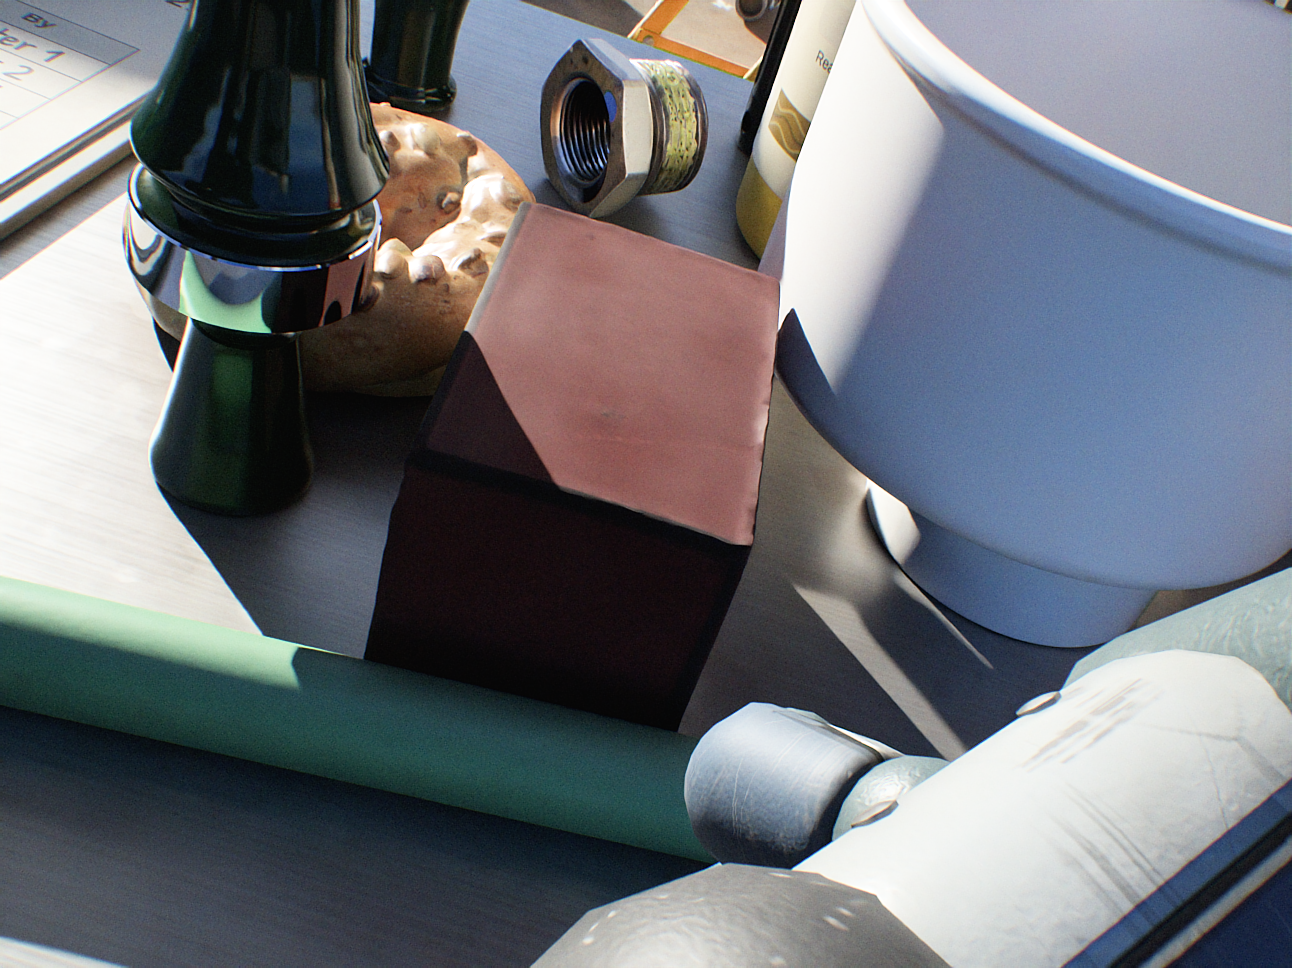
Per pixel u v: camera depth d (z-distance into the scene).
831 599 0.269
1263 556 0.244
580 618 0.206
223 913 0.188
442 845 0.205
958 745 0.249
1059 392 0.216
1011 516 0.231
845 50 0.239
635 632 0.207
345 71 0.199
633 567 0.199
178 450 0.237
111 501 0.237
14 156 0.295
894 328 0.228
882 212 0.225
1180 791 0.053
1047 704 0.061
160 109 0.199
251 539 0.240
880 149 0.223
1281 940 0.051
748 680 0.247
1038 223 0.205
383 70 0.362
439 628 0.211
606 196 0.339
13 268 0.276
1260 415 0.214
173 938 0.183
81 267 0.282
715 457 0.207
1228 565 0.240
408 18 0.351
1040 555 0.234
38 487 0.235
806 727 0.108
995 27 0.287
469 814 0.210
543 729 0.201
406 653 0.215
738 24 2.888
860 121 0.228
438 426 0.195
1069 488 0.225
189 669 0.194
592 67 0.335
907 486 0.237
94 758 0.200
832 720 0.245
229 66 0.191
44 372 0.256
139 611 0.199
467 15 0.423
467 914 0.198
